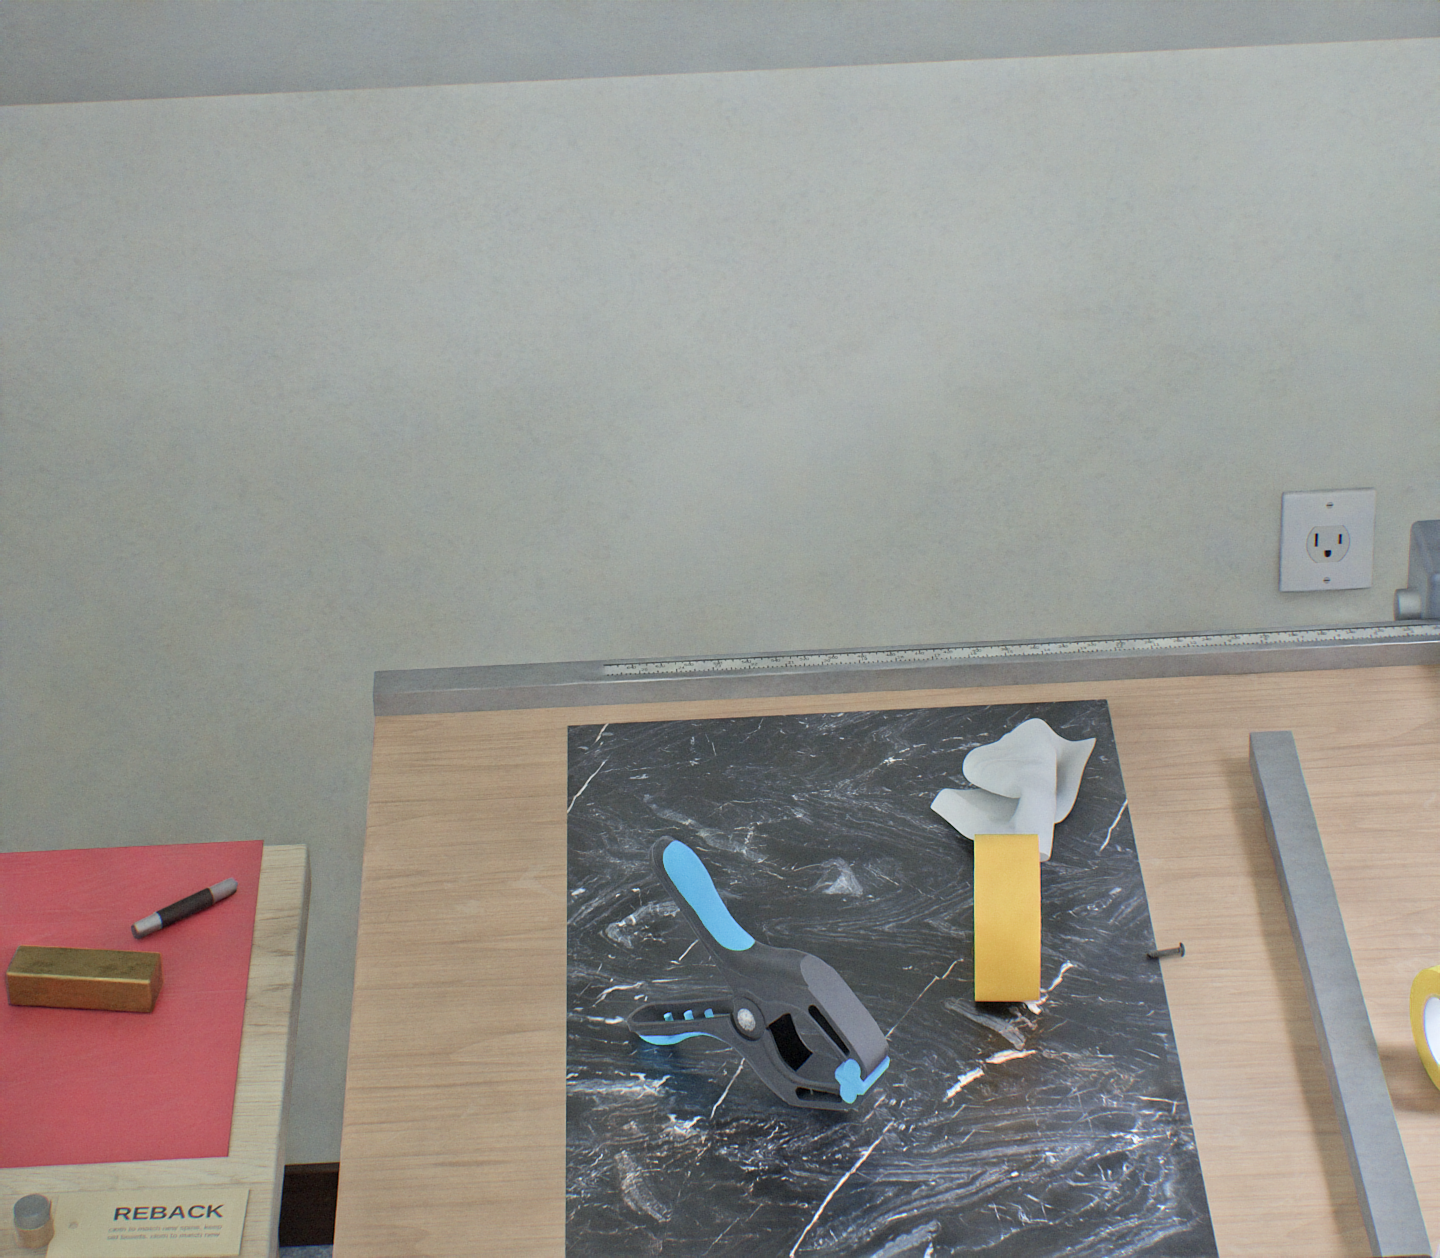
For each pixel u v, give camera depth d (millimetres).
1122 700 2760
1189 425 3528
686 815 2660
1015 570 3581
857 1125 2385
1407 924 2535
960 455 3533
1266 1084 2406
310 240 3431
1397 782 2666
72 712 3609
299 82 3343
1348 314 3489
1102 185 3433
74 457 3507
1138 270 3466
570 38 3245
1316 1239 2288
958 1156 2358
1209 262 3465
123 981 2675
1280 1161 2346
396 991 2512
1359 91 3406
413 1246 2309
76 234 3422
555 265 3447
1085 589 3590
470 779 2707
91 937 2758
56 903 2793
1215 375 3509
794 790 2680
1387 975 2492
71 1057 2647
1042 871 2593
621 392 3498
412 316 3462
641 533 3554
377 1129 2399
